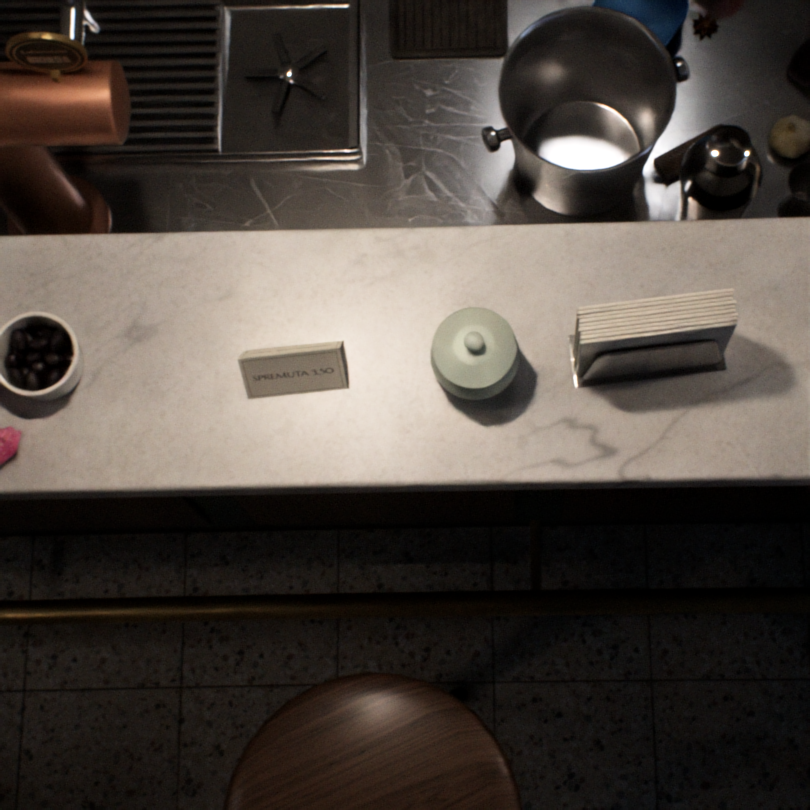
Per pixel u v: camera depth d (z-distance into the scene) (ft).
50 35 4.994
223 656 8.891
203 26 6.460
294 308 5.567
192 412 5.492
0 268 5.644
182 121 6.365
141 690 8.865
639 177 6.232
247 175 6.398
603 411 5.437
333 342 5.493
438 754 6.198
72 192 6.073
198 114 6.455
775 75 6.413
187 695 8.849
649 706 8.738
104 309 5.593
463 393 5.304
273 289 5.587
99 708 8.851
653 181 6.326
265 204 6.366
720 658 8.784
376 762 6.199
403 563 8.975
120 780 8.754
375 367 5.505
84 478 5.451
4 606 8.319
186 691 8.854
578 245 5.583
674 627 8.834
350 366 5.509
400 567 8.971
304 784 6.191
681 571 8.906
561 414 5.440
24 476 5.460
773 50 6.439
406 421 5.455
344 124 6.421
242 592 8.972
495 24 6.507
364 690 6.276
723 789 8.620
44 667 8.916
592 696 8.762
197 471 5.441
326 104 6.444
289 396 5.492
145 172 6.418
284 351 5.378
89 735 8.818
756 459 5.377
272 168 6.401
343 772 6.195
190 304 5.585
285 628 8.914
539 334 5.511
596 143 6.356
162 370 5.532
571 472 5.390
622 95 6.251
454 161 6.379
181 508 8.051
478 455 5.417
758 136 6.354
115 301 5.599
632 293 5.533
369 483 5.411
